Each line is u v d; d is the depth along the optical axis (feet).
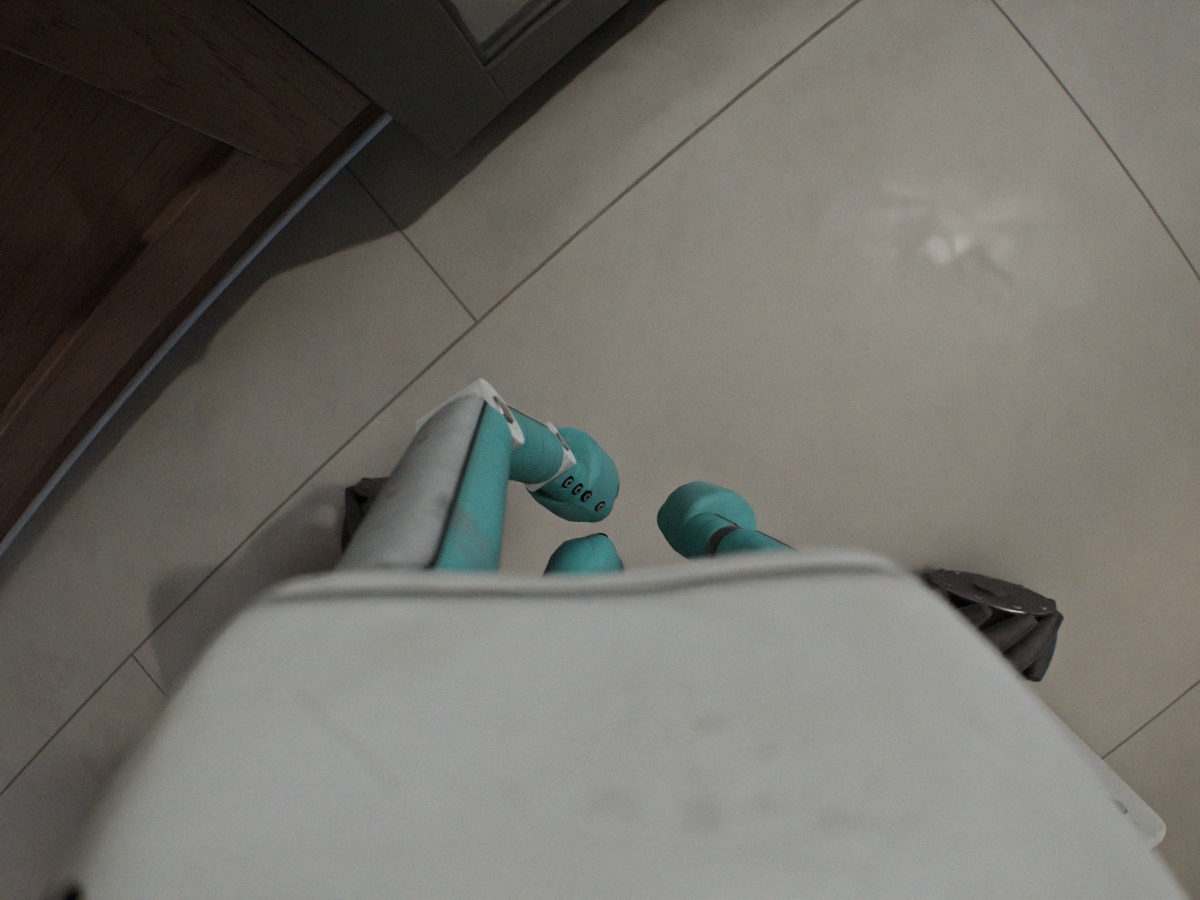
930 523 1.732
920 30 1.567
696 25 1.616
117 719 2.048
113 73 0.755
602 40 1.642
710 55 1.624
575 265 1.725
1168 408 1.632
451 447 0.297
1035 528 1.708
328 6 0.760
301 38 0.775
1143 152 1.551
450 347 1.782
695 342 1.725
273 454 1.867
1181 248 1.574
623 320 1.733
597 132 1.675
